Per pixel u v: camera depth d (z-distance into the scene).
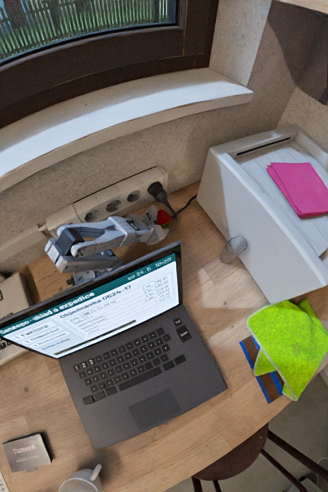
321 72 0.364
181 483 0.719
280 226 0.326
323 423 0.798
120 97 0.349
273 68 0.362
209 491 0.690
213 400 0.365
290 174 0.407
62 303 0.256
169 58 0.376
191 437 0.330
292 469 0.701
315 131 0.474
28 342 0.289
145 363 0.392
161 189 0.459
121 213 0.570
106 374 0.382
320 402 0.858
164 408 0.349
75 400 0.354
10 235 0.399
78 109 0.334
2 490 0.255
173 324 0.430
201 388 0.365
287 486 0.659
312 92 0.417
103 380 0.376
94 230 0.322
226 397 0.366
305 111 0.467
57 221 0.412
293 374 0.361
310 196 0.378
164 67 0.391
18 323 0.244
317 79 0.384
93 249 0.290
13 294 0.445
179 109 0.333
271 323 0.429
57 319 0.277
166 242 0.538
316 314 0.435
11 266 0.482
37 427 0.333
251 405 0.354
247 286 0.479
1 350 0.382
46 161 0.287
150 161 0.457
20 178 0.282
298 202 0.369
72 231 0.277
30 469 0.278
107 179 0.434
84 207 0.426
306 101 0.447
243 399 0.361
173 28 0.305
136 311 0.365
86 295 0.266
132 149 0.399
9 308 0.428
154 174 0.464
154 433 0.337
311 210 0.356
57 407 0.357
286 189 0.386
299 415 0.841
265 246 0.387
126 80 0.382
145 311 0.382
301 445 0.758
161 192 0.454
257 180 0.411
